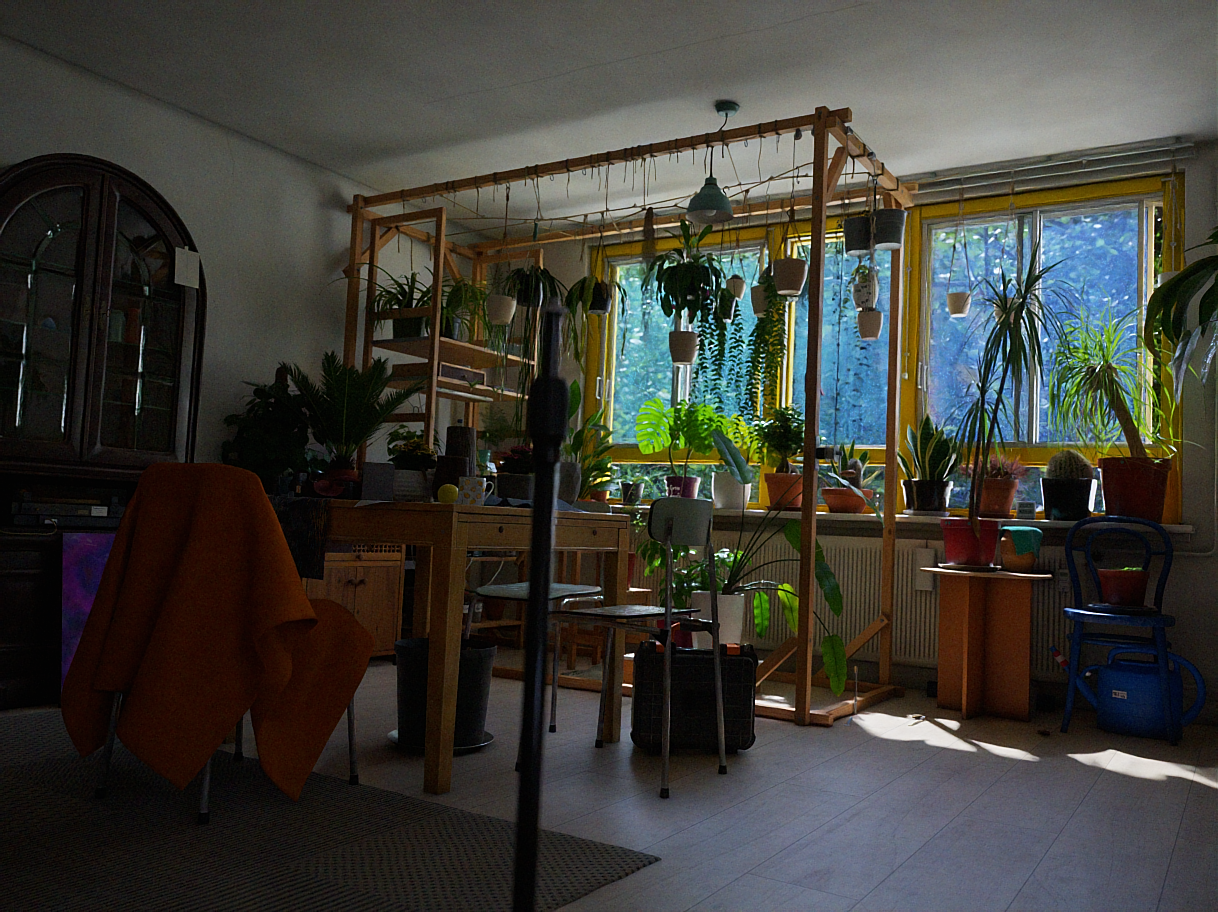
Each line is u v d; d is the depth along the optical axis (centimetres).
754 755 325.8
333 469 465.9
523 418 627.0
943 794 287.0
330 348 531.4
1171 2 329.4
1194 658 427.6
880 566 489.0
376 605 473.0
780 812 260.9
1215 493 424.4
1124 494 426.8
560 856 216.8
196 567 231.4
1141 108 409.7
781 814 259.1
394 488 354.6
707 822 249.0
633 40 372.1
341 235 537.5
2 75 391.9
